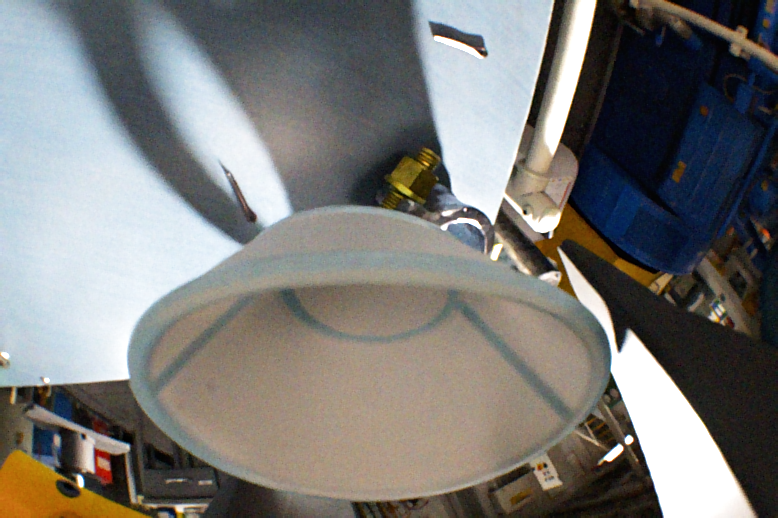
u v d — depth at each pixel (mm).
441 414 71
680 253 1205
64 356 180
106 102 100
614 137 1354
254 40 118
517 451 59
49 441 910
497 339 73
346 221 54
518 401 65
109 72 92
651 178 1201
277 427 59
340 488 55
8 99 59
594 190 1469
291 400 65
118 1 71
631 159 1290
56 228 120
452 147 202
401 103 169
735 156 671
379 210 70
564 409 56
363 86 155
